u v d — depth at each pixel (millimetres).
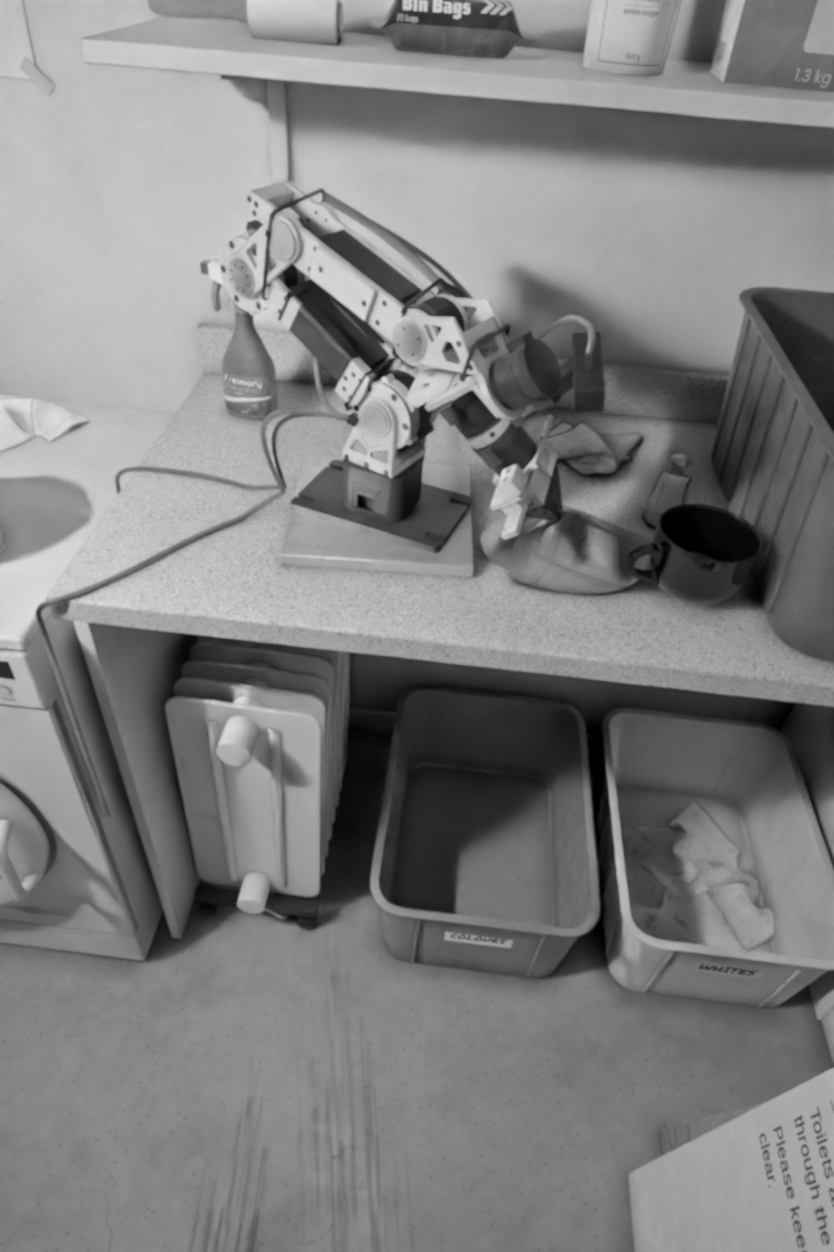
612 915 1505
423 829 1733
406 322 814
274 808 1324
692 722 1709
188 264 1239
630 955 1409
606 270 1183
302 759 1235
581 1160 1290
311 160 1125
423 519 1005
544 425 972
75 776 1093
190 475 1100
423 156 1108
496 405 818
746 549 939
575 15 987
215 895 1511
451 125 1079
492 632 894
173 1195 1223
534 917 1595
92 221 1211
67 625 1021
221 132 1113
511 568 971
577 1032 1439
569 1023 1450
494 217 1150
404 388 895
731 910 1630
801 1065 1419
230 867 1464
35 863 1186
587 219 1140
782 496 907
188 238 1213
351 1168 1263
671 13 843
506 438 872
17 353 1370
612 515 1087
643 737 1750
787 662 885
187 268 1244
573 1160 1289
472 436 875
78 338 1340
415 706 1747
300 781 1274
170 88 1084
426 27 875
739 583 911
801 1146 941
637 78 858
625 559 932
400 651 893
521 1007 1466
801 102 812
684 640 903
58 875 1281
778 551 911
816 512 811
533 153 1092
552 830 1746
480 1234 1209
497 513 1074
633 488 1143
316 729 1182
